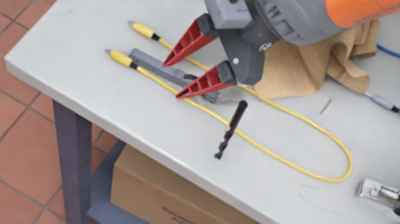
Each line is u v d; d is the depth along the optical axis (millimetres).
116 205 1249
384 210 638
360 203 643
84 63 666
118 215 1243
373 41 708
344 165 662
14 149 1440
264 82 688
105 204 1250
